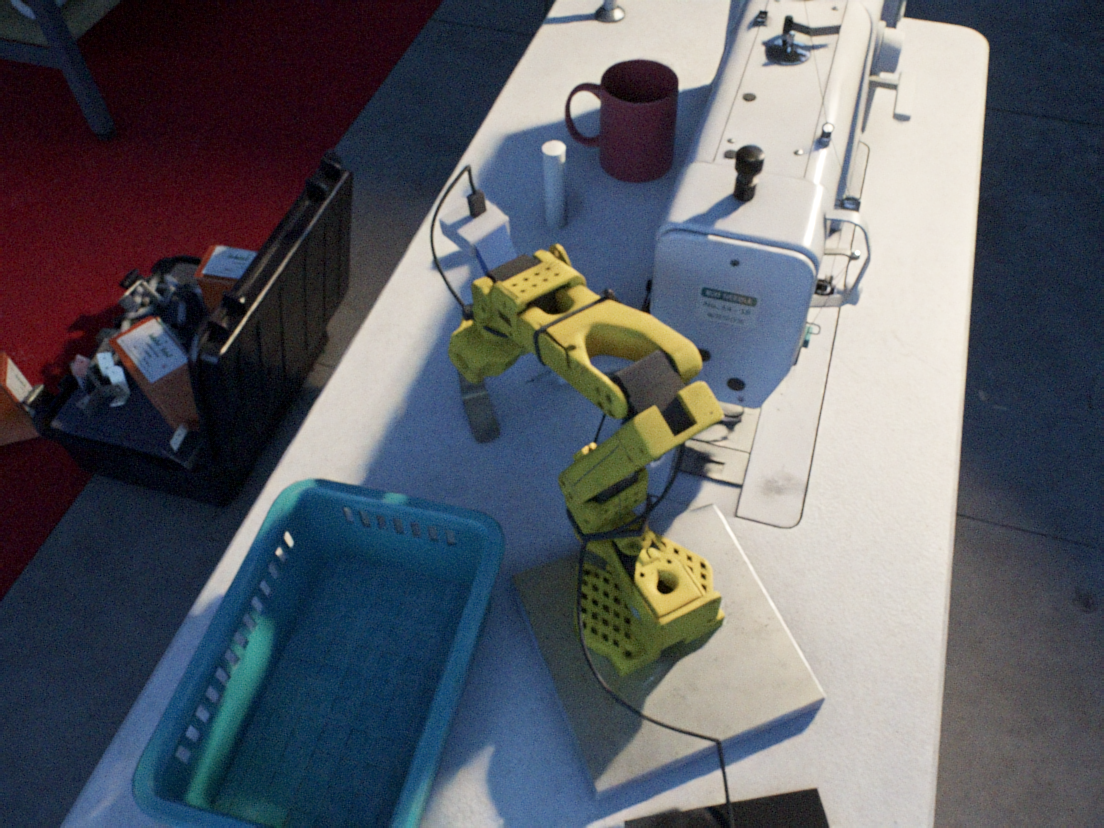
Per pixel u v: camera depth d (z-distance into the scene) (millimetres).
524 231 948
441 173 2199
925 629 684
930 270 909
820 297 676
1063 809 1329
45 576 1568
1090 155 2217
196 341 1233
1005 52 2481
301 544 677
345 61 2483
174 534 1615
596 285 900
